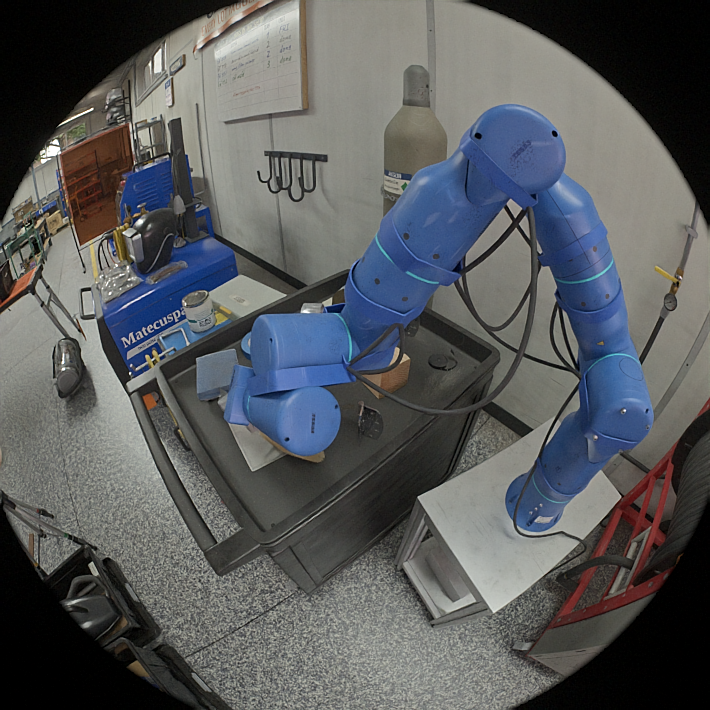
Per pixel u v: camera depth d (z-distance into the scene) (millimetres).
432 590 928
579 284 368
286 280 2581
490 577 557
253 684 738
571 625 607
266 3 1019
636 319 852
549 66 591
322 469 696
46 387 1798
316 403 456
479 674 747
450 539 631
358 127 1334
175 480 606
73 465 1366
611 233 797
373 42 958
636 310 839
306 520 568
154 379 817
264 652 852
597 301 366
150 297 1382
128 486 1329
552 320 469
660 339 793
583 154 723
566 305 416
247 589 1046
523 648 745
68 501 1198
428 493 716
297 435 444
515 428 1544
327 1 886
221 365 857
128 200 1701
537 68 628
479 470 750
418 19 752
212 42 1610
